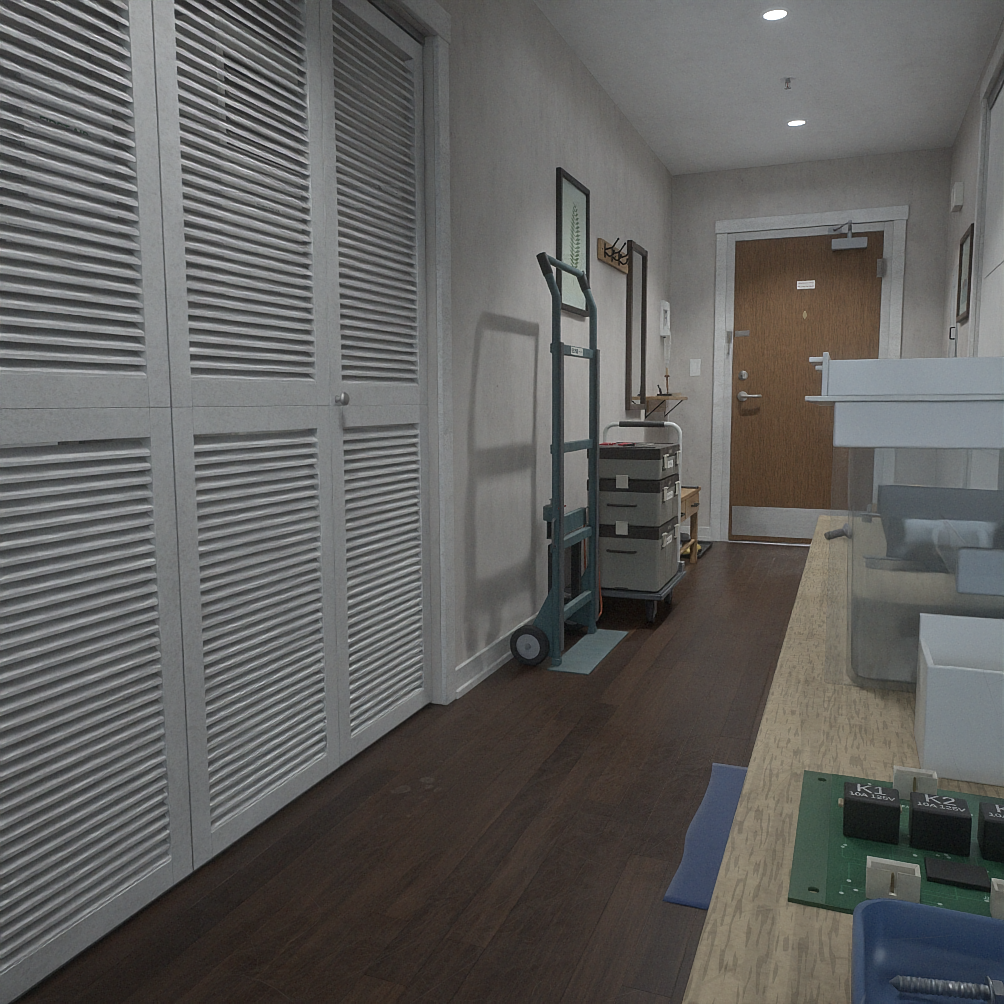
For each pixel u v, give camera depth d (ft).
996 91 11.838
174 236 5.417
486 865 5.935
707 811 6.686
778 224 18.421
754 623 12.343
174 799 5.601
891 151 17.448
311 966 4.881
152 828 5.449
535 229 11.188
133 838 5.314
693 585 14.906
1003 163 11.221
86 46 4.788
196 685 5.753
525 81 10.663
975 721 1.251
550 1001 4.586
